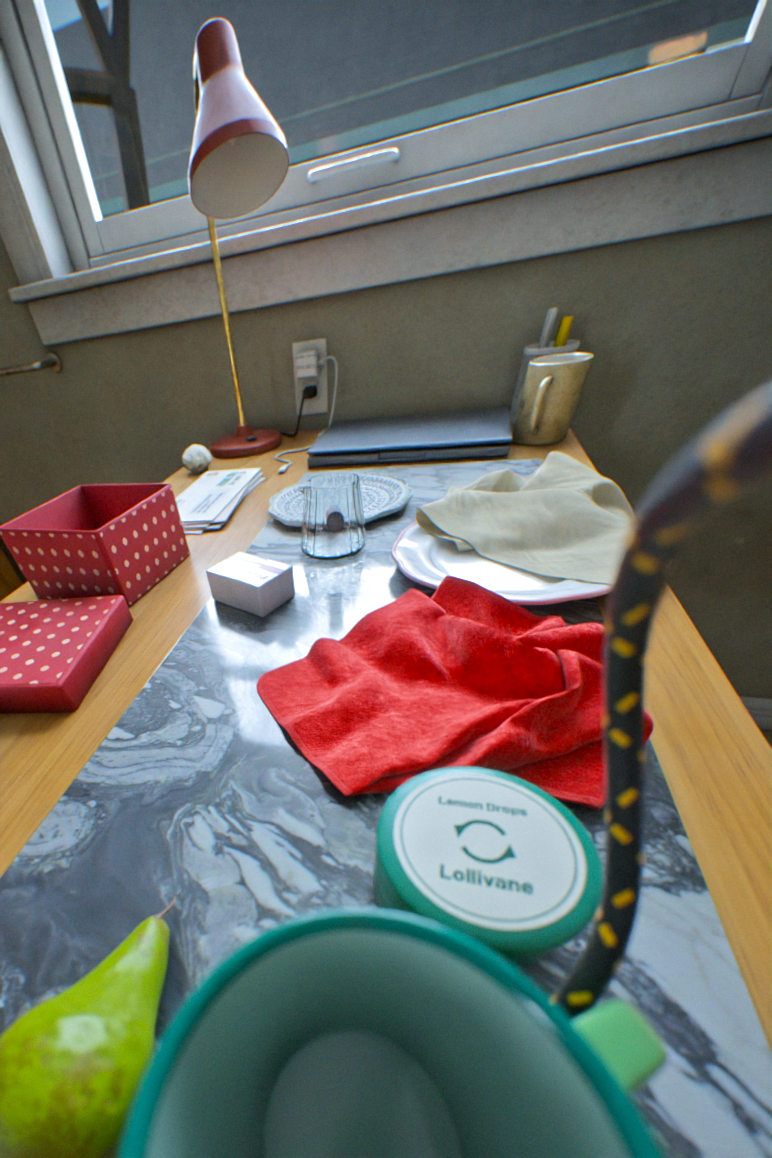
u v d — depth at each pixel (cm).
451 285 71.0
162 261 76.1
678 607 33.2
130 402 97.7
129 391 96.1
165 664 36.5
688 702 26.6
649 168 57.4
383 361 80.4
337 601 40.0
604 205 60.5
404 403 84.2
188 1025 8.3
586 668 24.3
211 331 84.1
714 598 94.5
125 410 99.3
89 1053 13.0
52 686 32.0
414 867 15.8
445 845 16.2
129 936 18.7
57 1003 14.5
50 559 43.8
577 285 67.3
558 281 67.5
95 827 25.5
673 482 5.2
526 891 14.7
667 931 17.9
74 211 82.2
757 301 63.7
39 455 113.4
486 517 42.9
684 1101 14.4
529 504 41.7
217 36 46.6
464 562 40.5
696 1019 15.8
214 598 42.9
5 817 27.3
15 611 41.6
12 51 69.9
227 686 33.3
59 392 100.3
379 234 68.2
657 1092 14.6
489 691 28.2
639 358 71.2
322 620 38.1
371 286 72.8
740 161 55.3
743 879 19.2
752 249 60.6
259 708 31.0
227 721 30.5
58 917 21.8
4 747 32.1
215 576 40.4
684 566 91.5
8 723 34.0
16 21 67.7
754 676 104.6
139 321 85.1
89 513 53.4
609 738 10.4
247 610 40.4
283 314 79.4
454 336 75.3
